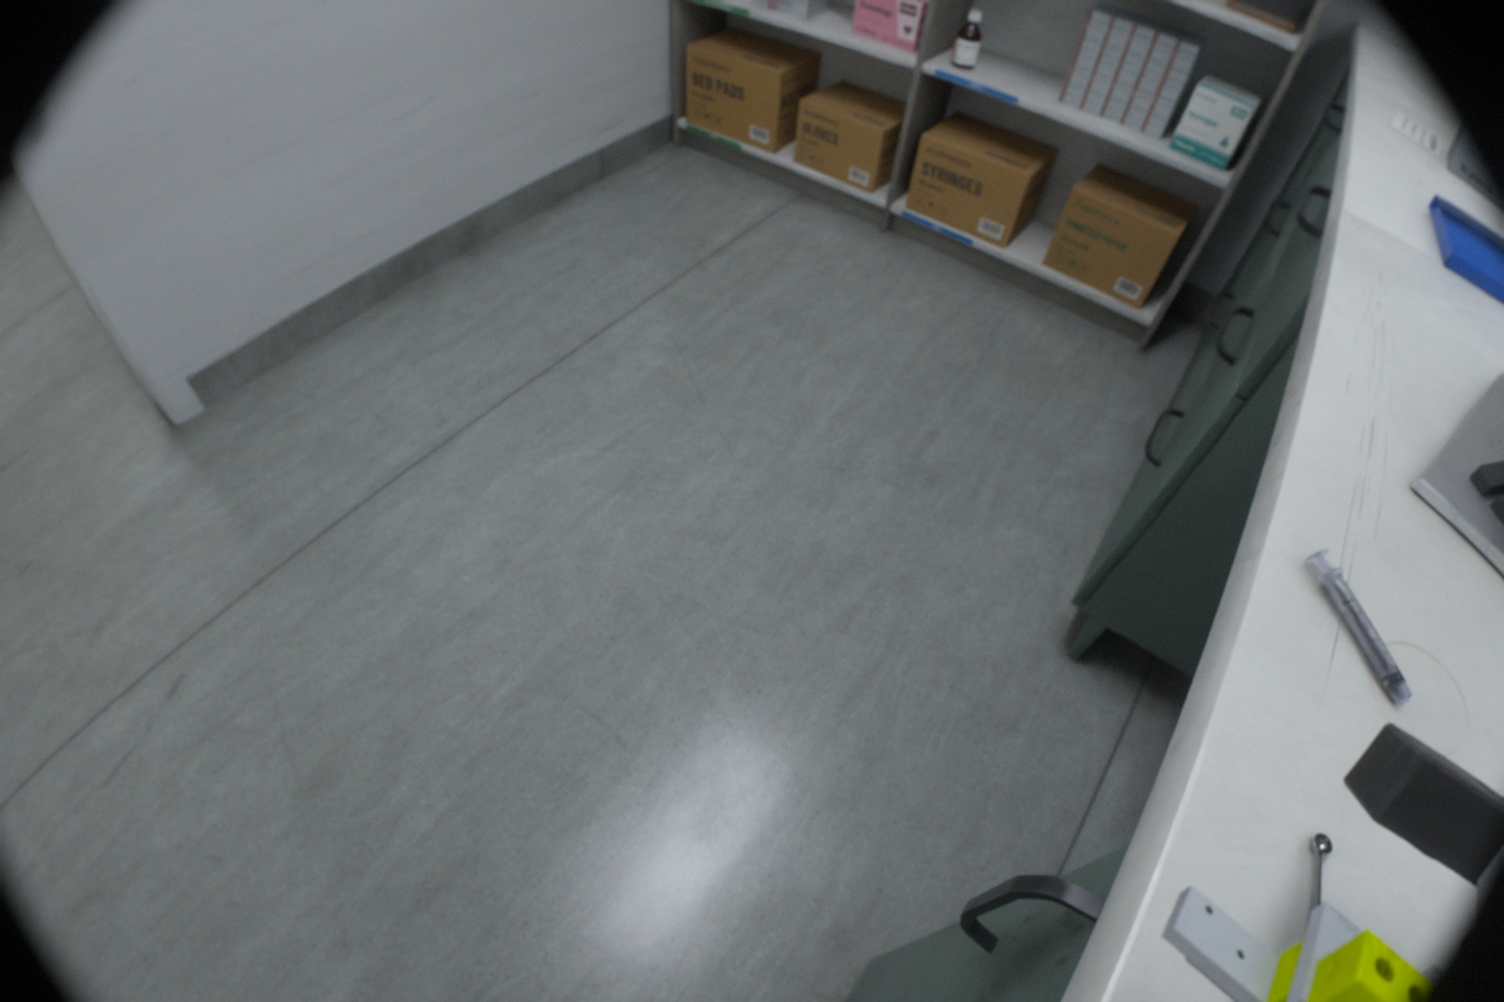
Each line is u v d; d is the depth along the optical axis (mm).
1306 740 312
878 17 1839
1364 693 328
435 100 1706
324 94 1472
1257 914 265
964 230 2068
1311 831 286
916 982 615
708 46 2188
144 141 1217
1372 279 572
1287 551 379
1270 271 1122
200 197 1373
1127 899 282
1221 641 361
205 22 1182
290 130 1456
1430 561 382
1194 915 198
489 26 1706
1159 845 286
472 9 1641
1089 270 1925
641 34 2126
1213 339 1448
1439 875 272
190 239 1402
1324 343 503
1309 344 519
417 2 1520
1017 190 1896
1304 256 865
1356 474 420
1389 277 579
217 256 1472
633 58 2157
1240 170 1511
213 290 1504
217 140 1338
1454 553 387
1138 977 252
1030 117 1967
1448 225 659
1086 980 268
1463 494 403
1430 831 183
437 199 1877
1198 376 1356
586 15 1923
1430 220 676
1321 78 1473
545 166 2121
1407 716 321
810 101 2104
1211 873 275
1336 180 765
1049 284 2029
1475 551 389
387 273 1867
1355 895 269
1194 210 1803
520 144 2000
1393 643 346
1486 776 301
